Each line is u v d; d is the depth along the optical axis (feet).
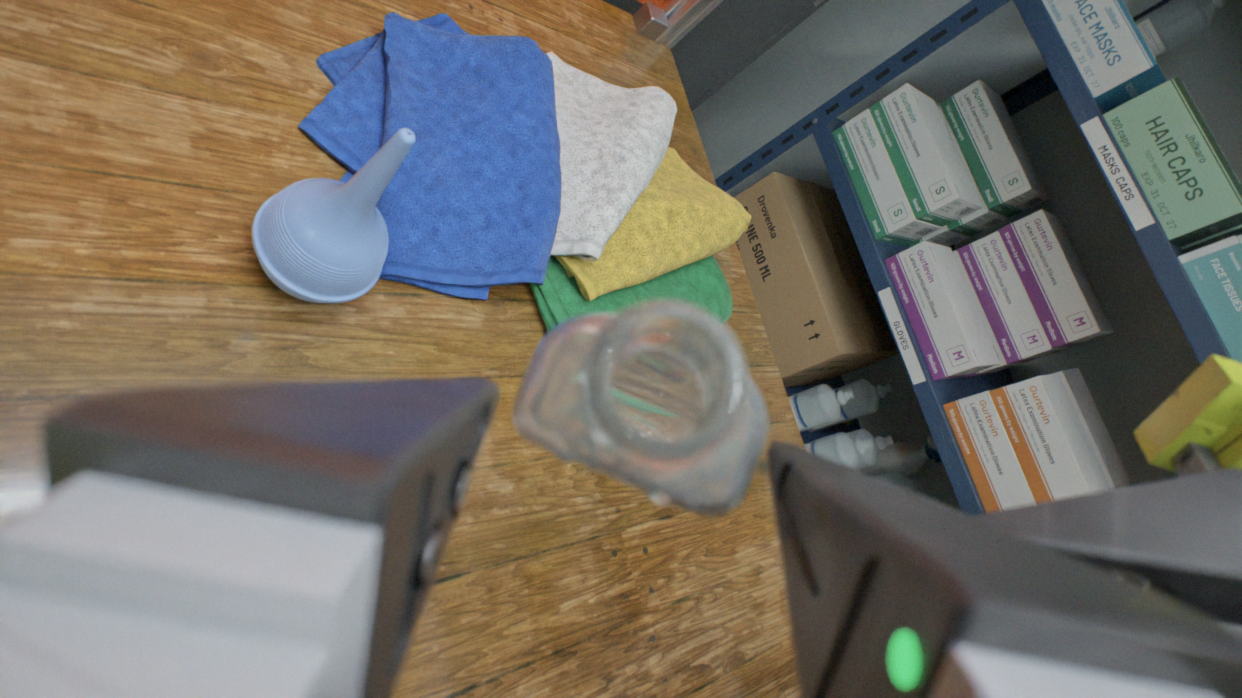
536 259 1.602
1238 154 3.879
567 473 1.607
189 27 1.386
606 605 1.541
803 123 4.162
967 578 0.185
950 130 4.085
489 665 1.306
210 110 1.349
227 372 1.189
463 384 0.335
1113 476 3.575
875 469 4.731
